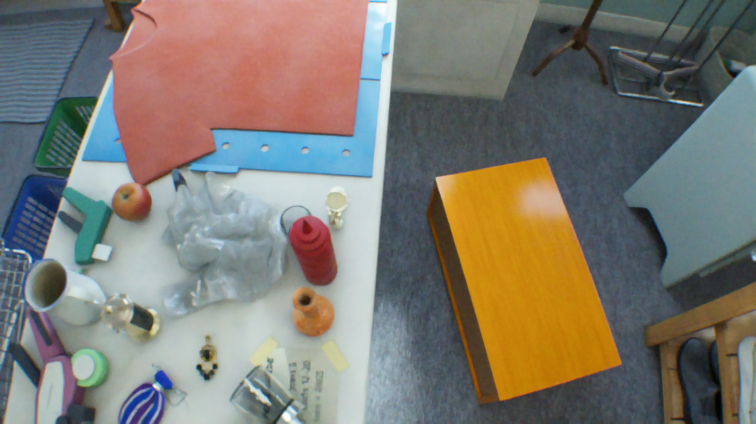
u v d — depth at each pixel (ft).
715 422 3.630
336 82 3.035
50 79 6.122
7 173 5.522
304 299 2.172
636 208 5.422
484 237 4.351
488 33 4.933
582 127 5.871
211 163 2.805
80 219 2.661
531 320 4.045
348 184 2.772
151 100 2.977
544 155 5.690
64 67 6.192
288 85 3.023
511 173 4.623
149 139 2.853
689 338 4.349
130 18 6.601
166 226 2.652
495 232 4.372
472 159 5.649
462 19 4.787
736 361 3.419
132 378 2.307
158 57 3.127
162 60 3.115
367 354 2.394
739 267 5.124
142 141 2.845
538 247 4.317
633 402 4.527
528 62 6.283
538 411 4.511
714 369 4.248
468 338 4.622
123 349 2.365
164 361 2.349
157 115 2.928
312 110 2.945
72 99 5.069
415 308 4.929
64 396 2.132
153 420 2.195
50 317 2.418
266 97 2.984
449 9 4.678
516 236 4.358
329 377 2.337
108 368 2.289
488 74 5.541
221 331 2.421
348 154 2.853
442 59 5.377
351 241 2.632
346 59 3.113
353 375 2.345
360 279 2.546
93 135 2.886
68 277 2.089
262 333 2.422
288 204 2.717
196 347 2.384
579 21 6.501
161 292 2.497
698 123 3.991
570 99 6.046
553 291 4.151
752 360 3.266
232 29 3.227
